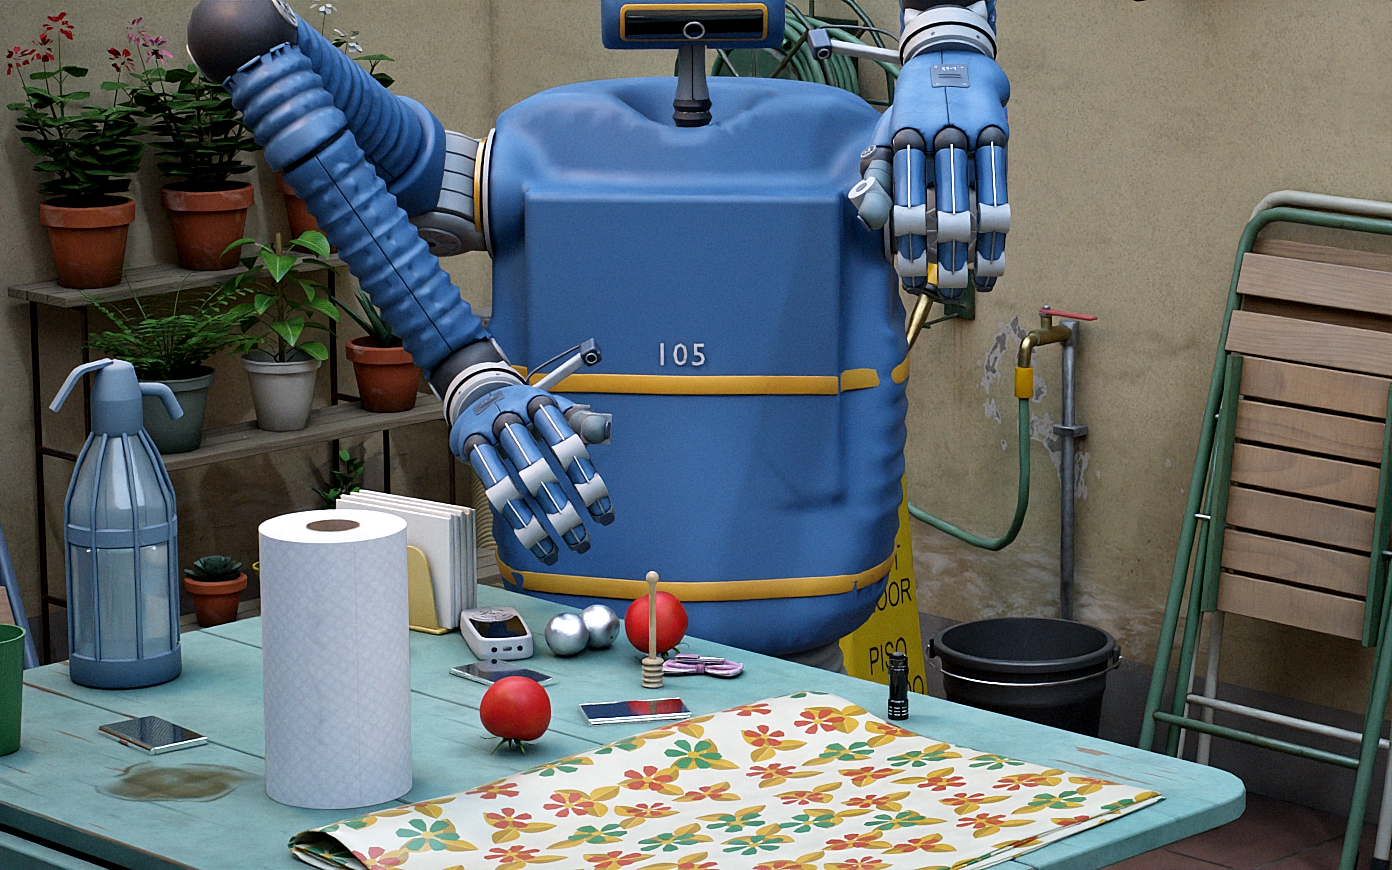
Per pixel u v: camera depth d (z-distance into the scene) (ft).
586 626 12.374
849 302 14.162
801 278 13.981
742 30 13.961
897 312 14.511
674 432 14.052
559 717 11.697
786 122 14.130
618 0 13.879
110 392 11.907
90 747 11.371
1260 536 18.215
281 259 19.992
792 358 14.034
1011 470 19.957
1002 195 11.291
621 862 10.300
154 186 20.609
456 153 14.205
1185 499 19.204
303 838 10.400
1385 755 18.577
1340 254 18.205
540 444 14.122
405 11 21.738
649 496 14.063
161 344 19.525
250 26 12.858
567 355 14.061
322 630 10.700
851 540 14.162
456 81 22.076
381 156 13.731
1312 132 18.390
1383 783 18.606
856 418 14.170
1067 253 19.513
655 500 14.058
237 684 12.044
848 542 14.158
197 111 20.141
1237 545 18.300
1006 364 19.886
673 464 14.052
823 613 14.141
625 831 10.562
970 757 11.262
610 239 13.981
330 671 10.721
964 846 10.411
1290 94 18.448
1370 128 18.161
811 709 11.531
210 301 20.974
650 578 11.970
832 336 14.015
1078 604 19.767
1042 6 19.413
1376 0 18.044
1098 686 18.706
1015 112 19.624
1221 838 18.448
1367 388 17.820
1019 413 19.284
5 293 19.995
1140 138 19.099
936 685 20.513
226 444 19.896
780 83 14.506
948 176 11.273
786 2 19.784
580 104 14.172
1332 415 17.953
